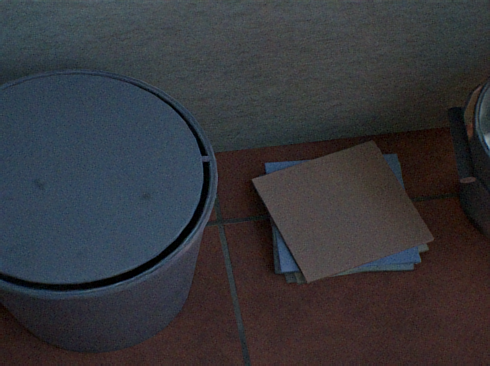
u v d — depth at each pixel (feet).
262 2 3.112
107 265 2.820
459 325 3.757
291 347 3.698
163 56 3.323
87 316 3.089
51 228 2.858
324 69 3.558
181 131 3.024
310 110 3.836
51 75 3.132
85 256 2.828
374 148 3.961
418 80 3.735
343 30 3.333
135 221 2.880
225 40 3.286
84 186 2.915
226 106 3.709
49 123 3.013
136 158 2.969
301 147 4.082
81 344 3.508
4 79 3.312
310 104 3.790
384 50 3.494
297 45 3.380
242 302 3.772
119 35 3.168
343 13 3.237
